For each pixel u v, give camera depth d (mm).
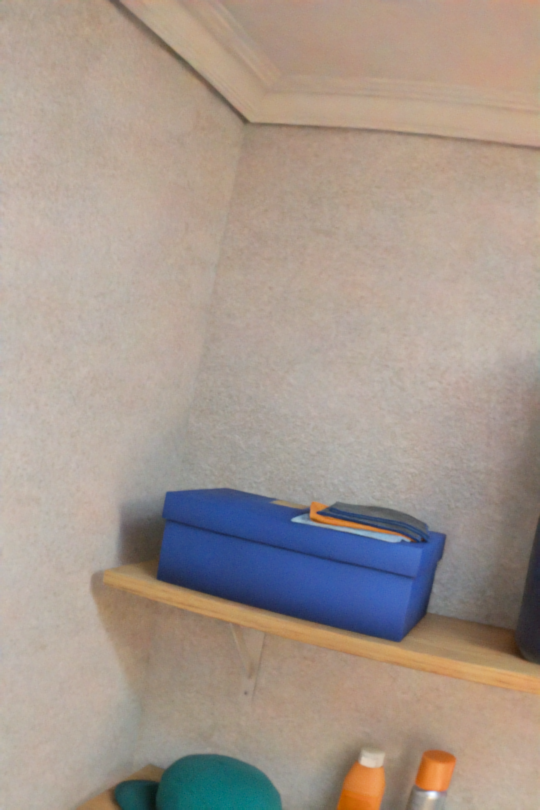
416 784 1056
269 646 1238
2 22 739
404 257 1203
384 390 1202
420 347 1187
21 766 991
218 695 1262
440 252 1184
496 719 1104
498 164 1158
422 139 1203
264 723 1231
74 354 988
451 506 1155
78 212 941
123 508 1161
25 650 976
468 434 1154
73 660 1088
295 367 1253
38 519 970
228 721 1253
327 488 1223
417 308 1192
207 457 1295
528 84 1036
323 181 1256
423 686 1148
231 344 1293
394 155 1217
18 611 954
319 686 1205
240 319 1290
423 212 1196
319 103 1224
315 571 999
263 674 1238
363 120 1205
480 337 1156
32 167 845
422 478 1173
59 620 1043
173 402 1251
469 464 1150
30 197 853
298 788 1203
